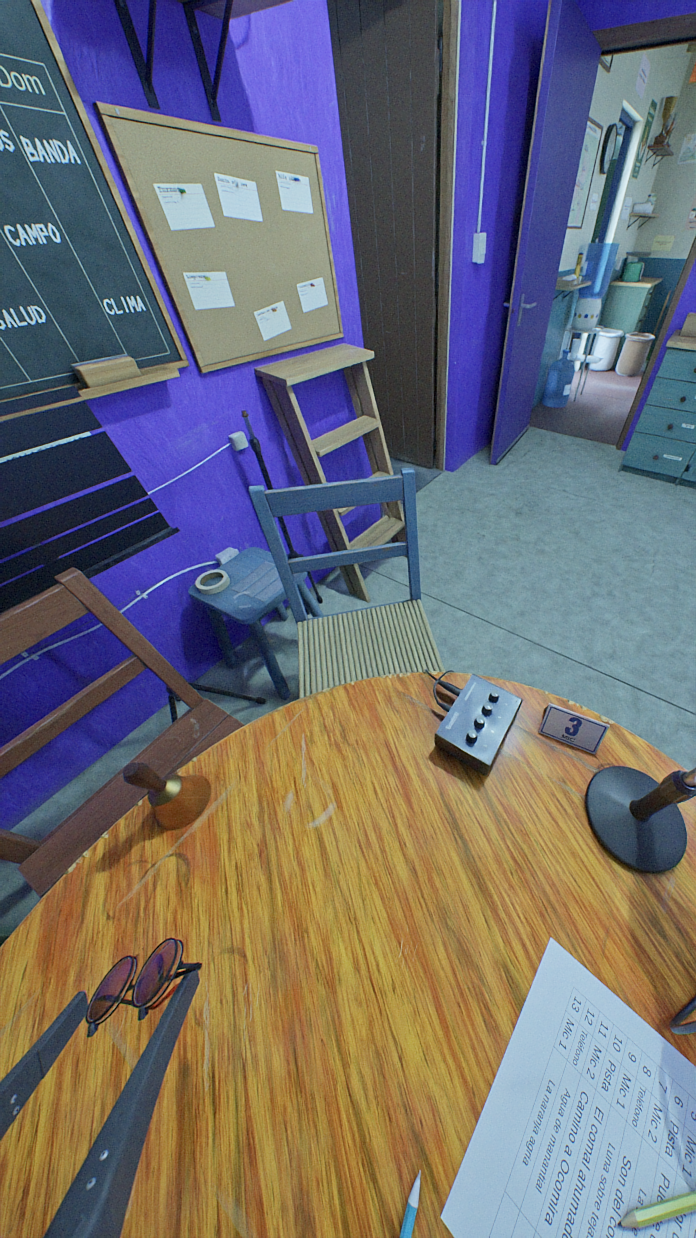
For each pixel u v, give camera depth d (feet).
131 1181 0.514
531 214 6.207
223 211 3.195
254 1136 1.071
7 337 2.464
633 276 14.567
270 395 4.180
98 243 2.650
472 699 1.911
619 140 32.171
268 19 3.000
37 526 2.377
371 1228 0.975
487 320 7.798
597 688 4.912
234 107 3.030
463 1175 1.030
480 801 1.705
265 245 3.581
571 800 1.712
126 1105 0.552
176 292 3.123
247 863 1.529
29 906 3.282
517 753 1.863
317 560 3.398
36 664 3.342
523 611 5.886
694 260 7.401
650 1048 1.193
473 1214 0.989
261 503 2.930
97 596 2.278
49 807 3.839
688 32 5.952
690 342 7.152
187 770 1.786
